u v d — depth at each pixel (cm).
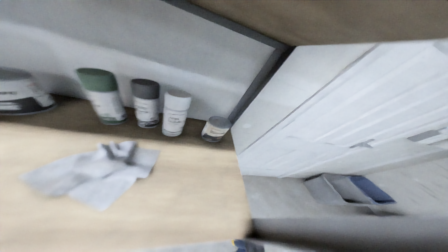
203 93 42.9
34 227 16.3
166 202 23.2
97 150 27.6
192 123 48.5
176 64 34.5
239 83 40.3
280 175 140.0
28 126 27.7
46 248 15.3
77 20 26.2
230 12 21.7
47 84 37.7
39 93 30.2
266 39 29.4
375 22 11.2
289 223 18.3
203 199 25.6
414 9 8.5
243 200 28.0
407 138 76.6
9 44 29.1
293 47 29.9
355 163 115.3
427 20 9.0
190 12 25.0
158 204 22.6
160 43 30.2
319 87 43.0
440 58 37.2
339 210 129.8
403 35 11.6
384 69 38.4
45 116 31.3
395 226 10.2
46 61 32.4
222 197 27.2
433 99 50.7
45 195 19.2
